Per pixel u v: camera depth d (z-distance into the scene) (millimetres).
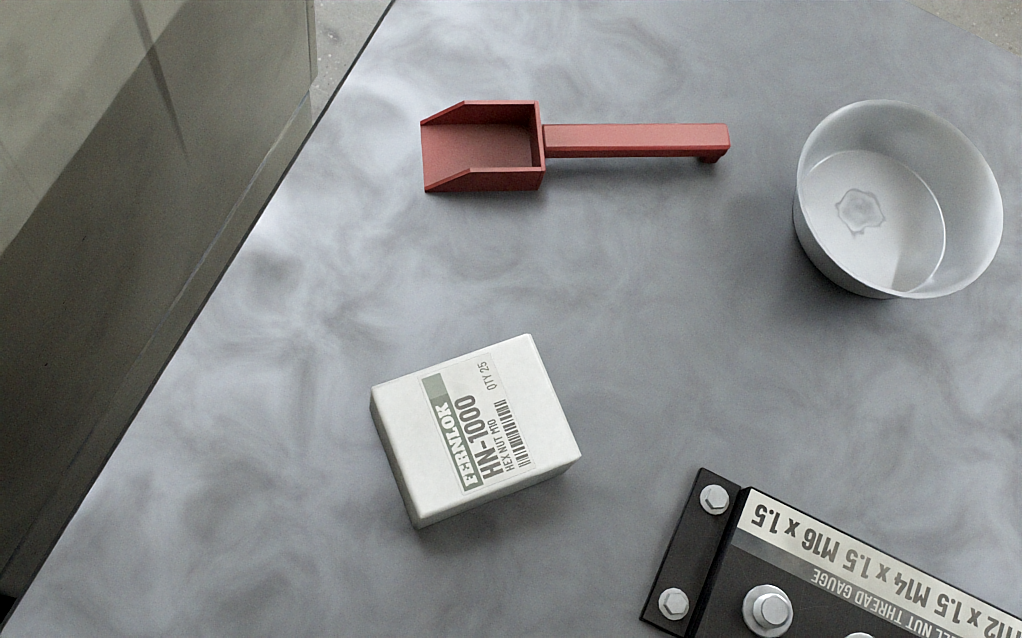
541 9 615
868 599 518
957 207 599
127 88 726
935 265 597
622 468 535
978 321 593
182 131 854
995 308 598
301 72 1077
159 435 505
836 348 574
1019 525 558
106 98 704
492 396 494
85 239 776
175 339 1096
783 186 602
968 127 635
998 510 559
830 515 543
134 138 774
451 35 600
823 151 600
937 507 554
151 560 486
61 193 707
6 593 981
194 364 518
